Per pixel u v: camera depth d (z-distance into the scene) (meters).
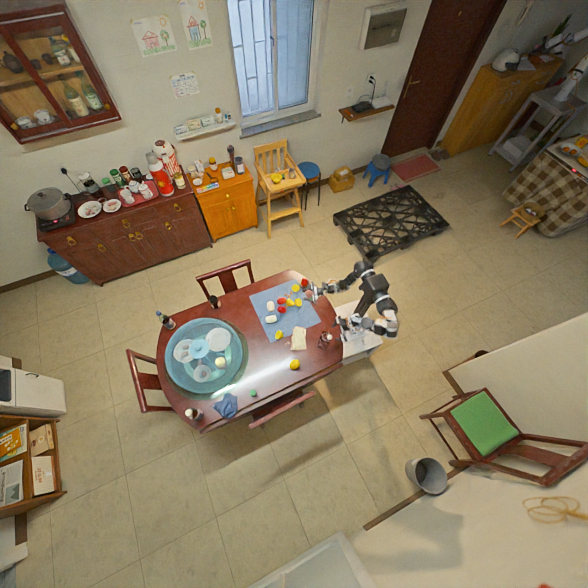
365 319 1.502
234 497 2.170
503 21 2.895
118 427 2.399
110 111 1.914
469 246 3.282
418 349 2.710
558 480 1.481
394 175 3.845
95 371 2.620
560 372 1.592
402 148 3.949
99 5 1.658
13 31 1.457
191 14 1.857
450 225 3.431
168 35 1.893
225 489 2.194
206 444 2.338
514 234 3.363
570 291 3.001
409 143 3.925
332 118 2.980
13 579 1.955
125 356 2.685
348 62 2.562
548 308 2.909
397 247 3.094
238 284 3.052
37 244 2.732
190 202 2.594
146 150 2.444
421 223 3.276
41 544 2.042
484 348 2.713
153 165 2.211
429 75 3.134
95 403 2.490
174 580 1.951
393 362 2.653
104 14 1.696
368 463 2.272
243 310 2.066
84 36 1.735
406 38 2.608
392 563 1.504
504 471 1.688
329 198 3.647
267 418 1.578
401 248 3.240
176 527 2.086
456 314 2.880
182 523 2.096
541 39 3.308
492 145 4.140
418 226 3.240
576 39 2.919
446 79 3.281
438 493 1.954
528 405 1.878
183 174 2.599
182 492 2.185
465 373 2.328
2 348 2.725
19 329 2.816
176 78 2.109
